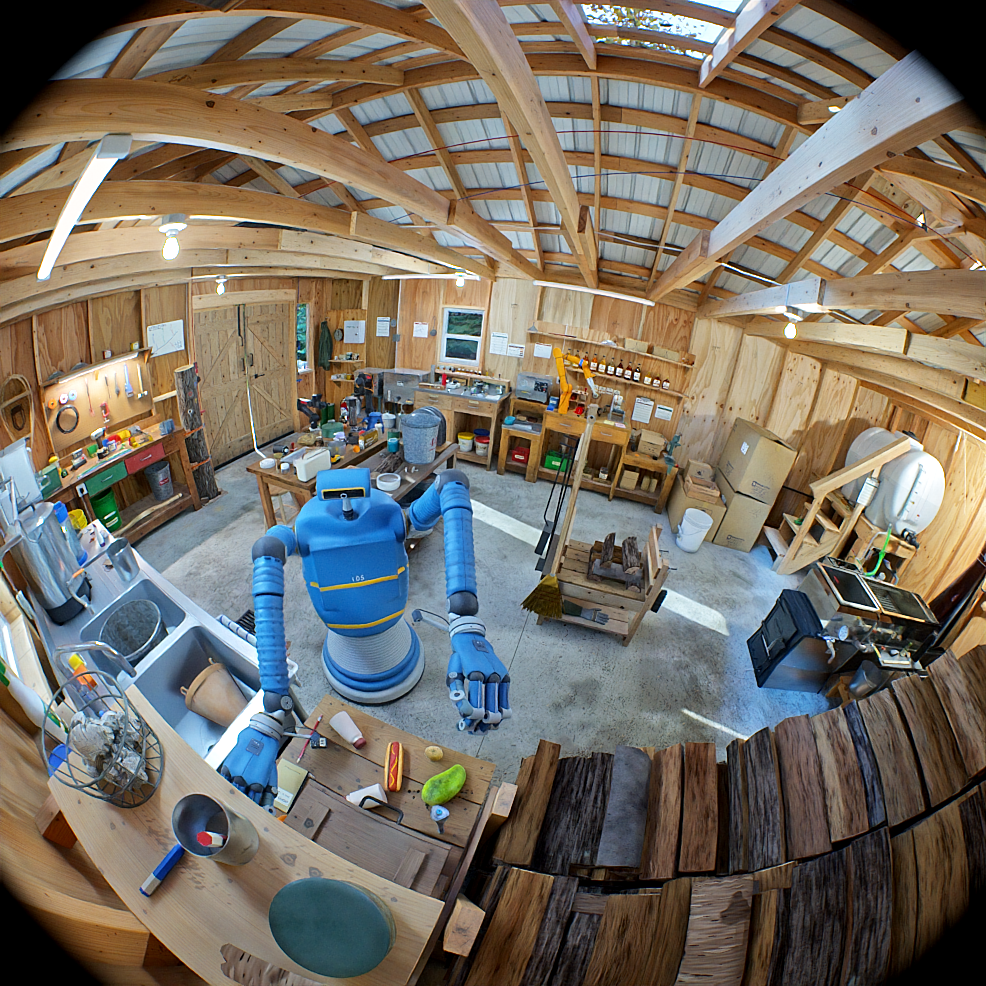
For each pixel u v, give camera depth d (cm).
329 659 162.7
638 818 53.1
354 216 144.4
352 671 158.1
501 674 69.2
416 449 255.9
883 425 286.4
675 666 207.8
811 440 347.7
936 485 171.0
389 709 166.4
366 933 13.7
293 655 182.7
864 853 13.3
